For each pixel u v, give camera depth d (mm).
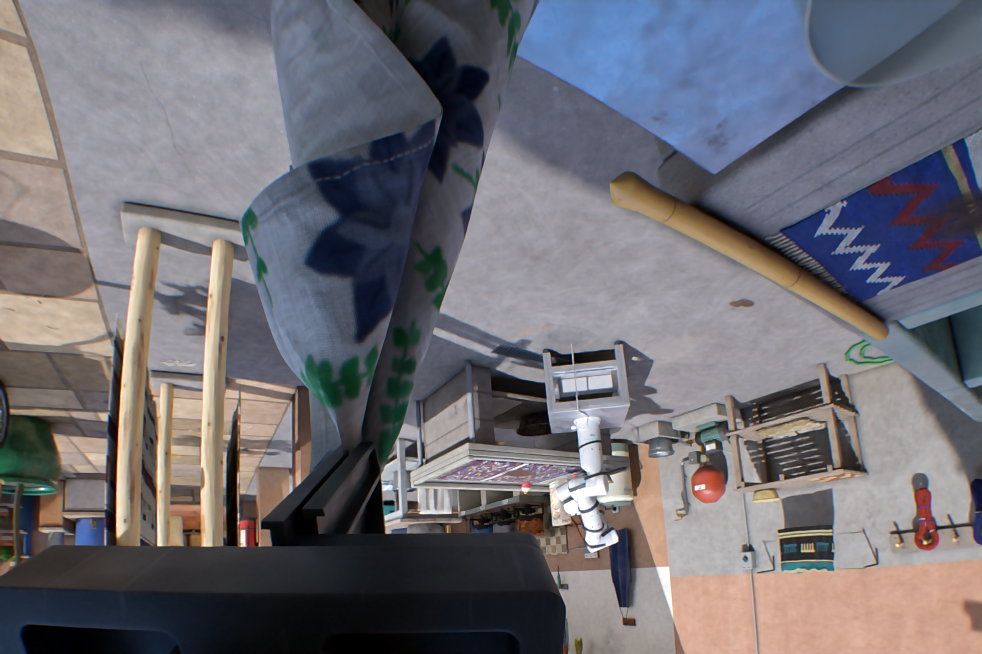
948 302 567
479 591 74
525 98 1084
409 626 74
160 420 2432
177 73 889
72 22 734
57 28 738
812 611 3402
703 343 2602
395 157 126
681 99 275
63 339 1933
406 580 76
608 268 1865
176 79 903
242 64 903
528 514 5854
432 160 157
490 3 147
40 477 2748
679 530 4463
